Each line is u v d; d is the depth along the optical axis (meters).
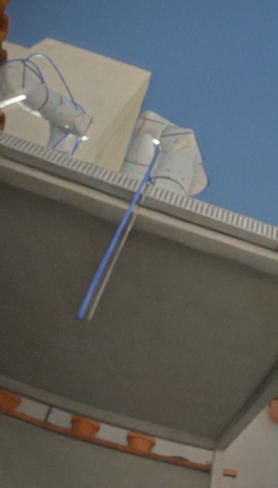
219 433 1.736
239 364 1.356
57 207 0.964
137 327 1.253
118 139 4.857
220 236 0.958
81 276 1.118
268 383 1.364
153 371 1.418
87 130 1.528
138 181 0.921
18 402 1.755
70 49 4.852
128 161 1.568
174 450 2.044
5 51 2.112
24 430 1.535
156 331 1.260
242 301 1.150
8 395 1.713
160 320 1.223
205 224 0.943
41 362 1.449
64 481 1.460
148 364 1.389
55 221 0.993
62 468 1.495
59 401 1.600
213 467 1.671
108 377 1.472
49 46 4.712
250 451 2.204
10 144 0.831
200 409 1.589
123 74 4.873
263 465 2.168
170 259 1.058
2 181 0.919
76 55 4.789
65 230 1.011
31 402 1.897
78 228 1.005
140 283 1.122
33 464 1.452
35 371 1.501
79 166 0.880
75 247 1.047
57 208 0.966
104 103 4.228
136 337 1.288
